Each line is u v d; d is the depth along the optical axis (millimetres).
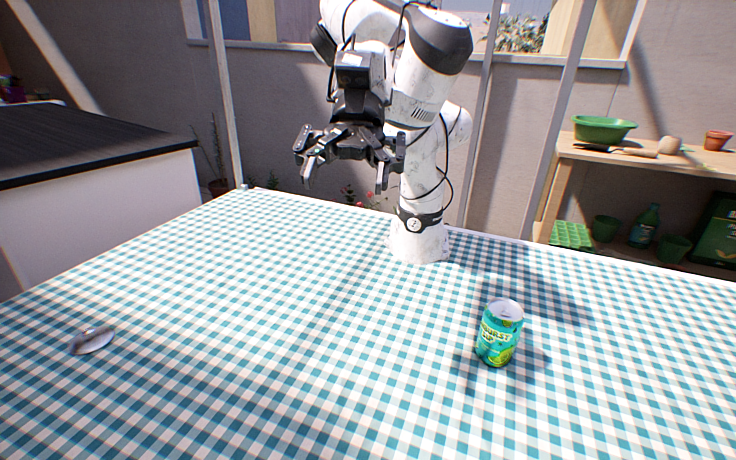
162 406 535
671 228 1899
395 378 597
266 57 2380
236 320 704
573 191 2006
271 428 512
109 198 1139
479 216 2280
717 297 839
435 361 633
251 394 559
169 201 1318
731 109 1611
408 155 760
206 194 2996
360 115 458
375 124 467
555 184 1560
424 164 787
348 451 487
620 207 1950
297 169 2669
